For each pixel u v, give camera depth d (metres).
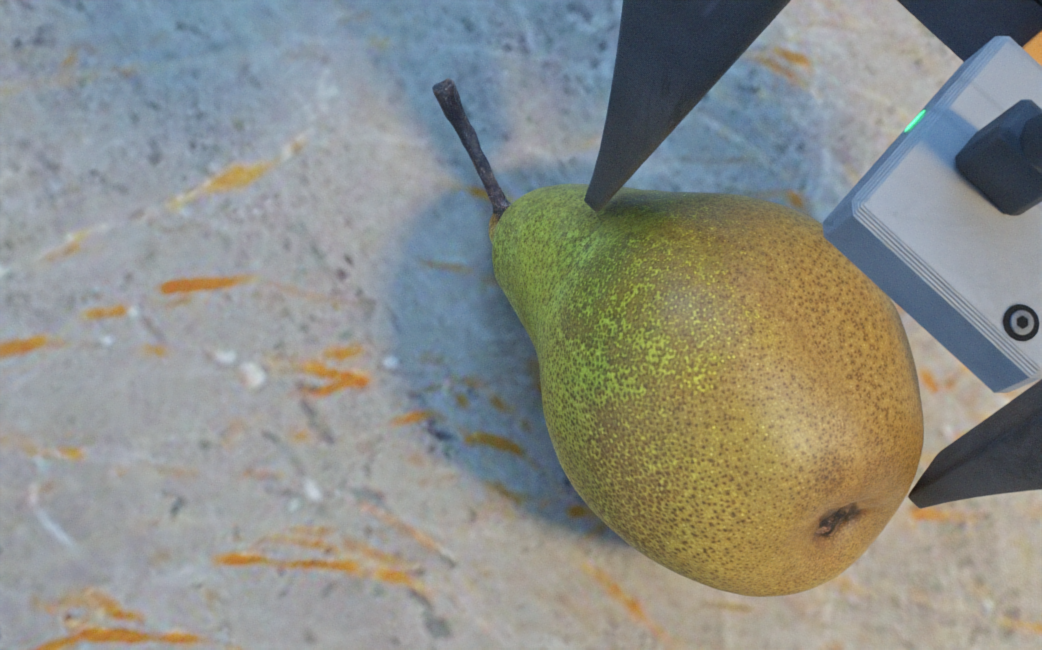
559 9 0.533
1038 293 0.327
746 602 0.528
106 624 0.528
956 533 0.528
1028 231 0.328
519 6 0.533
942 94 0.334
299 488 0.529
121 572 0.528
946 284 0.325
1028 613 0.528
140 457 0.529
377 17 0.533
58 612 0.528
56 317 0.530
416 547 0.529
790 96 0.532
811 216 0.531
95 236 0.531
